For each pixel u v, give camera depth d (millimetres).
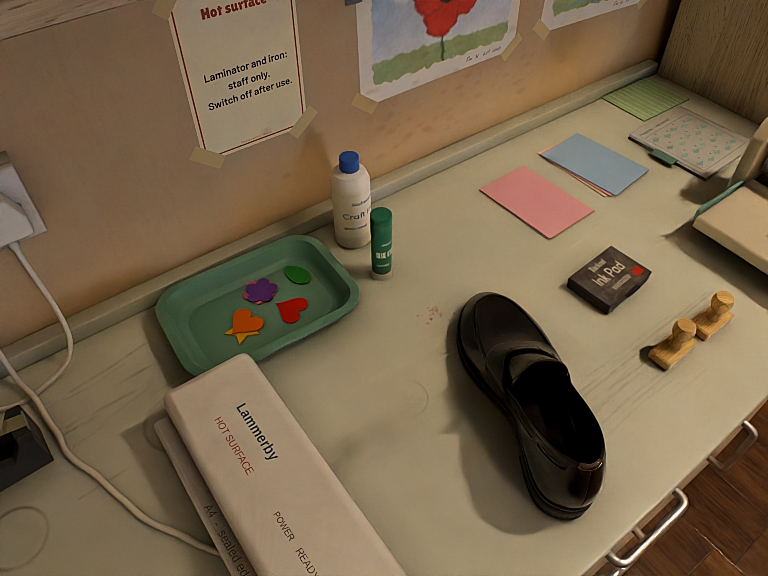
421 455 635
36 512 590
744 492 1514
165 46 611
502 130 1023
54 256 680
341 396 686
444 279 812
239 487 539
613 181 951
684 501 704
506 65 957
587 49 1064
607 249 824
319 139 817
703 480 1540
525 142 1036
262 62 691
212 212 783
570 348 731
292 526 514
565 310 773
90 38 561
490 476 618
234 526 518
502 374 618
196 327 751
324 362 719
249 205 814
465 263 833
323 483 541
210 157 727
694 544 1426
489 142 1015
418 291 797
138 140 657
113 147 644
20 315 698
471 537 575
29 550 564
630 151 1019
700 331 730
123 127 637
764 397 681
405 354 726
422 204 921
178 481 615
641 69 1179
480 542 571
